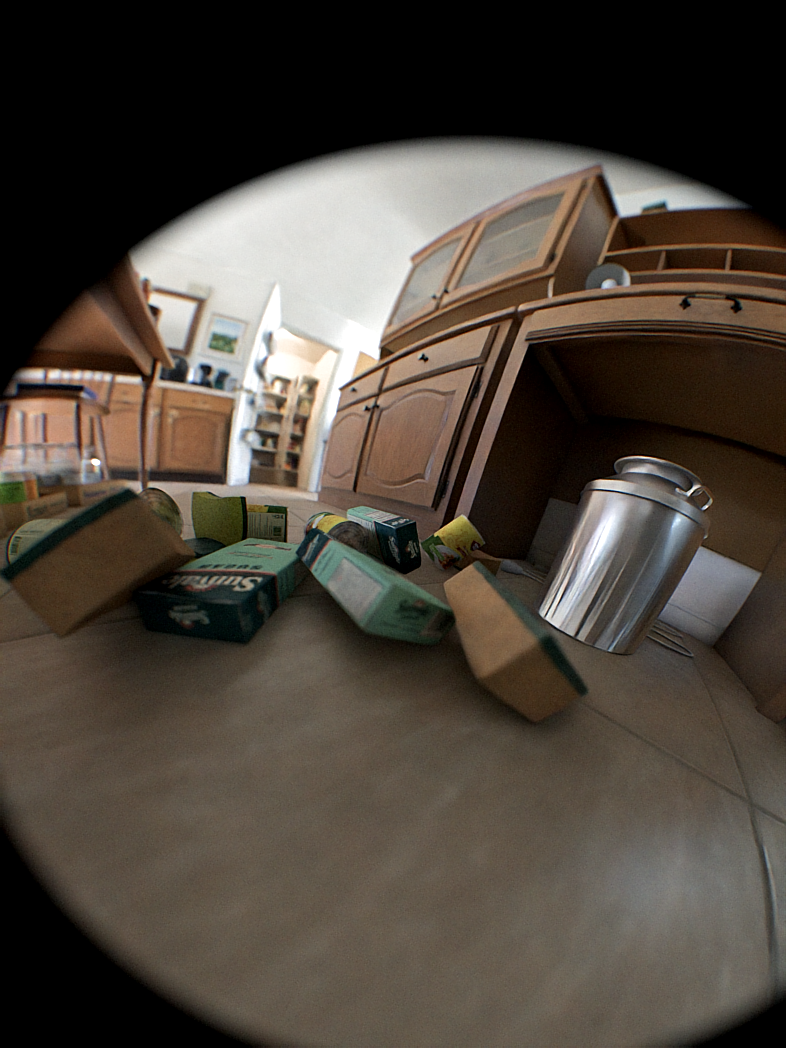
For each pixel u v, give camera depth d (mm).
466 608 175
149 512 64
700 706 229
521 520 784
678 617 652
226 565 153
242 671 116
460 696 162
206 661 109
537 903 54
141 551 64
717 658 481
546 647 111
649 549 243
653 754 144
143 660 85
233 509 202
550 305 269
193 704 83
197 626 116
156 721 65
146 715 64
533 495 753
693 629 626
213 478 1412
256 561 175
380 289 1010
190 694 87
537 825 87
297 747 91
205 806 50
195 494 187
